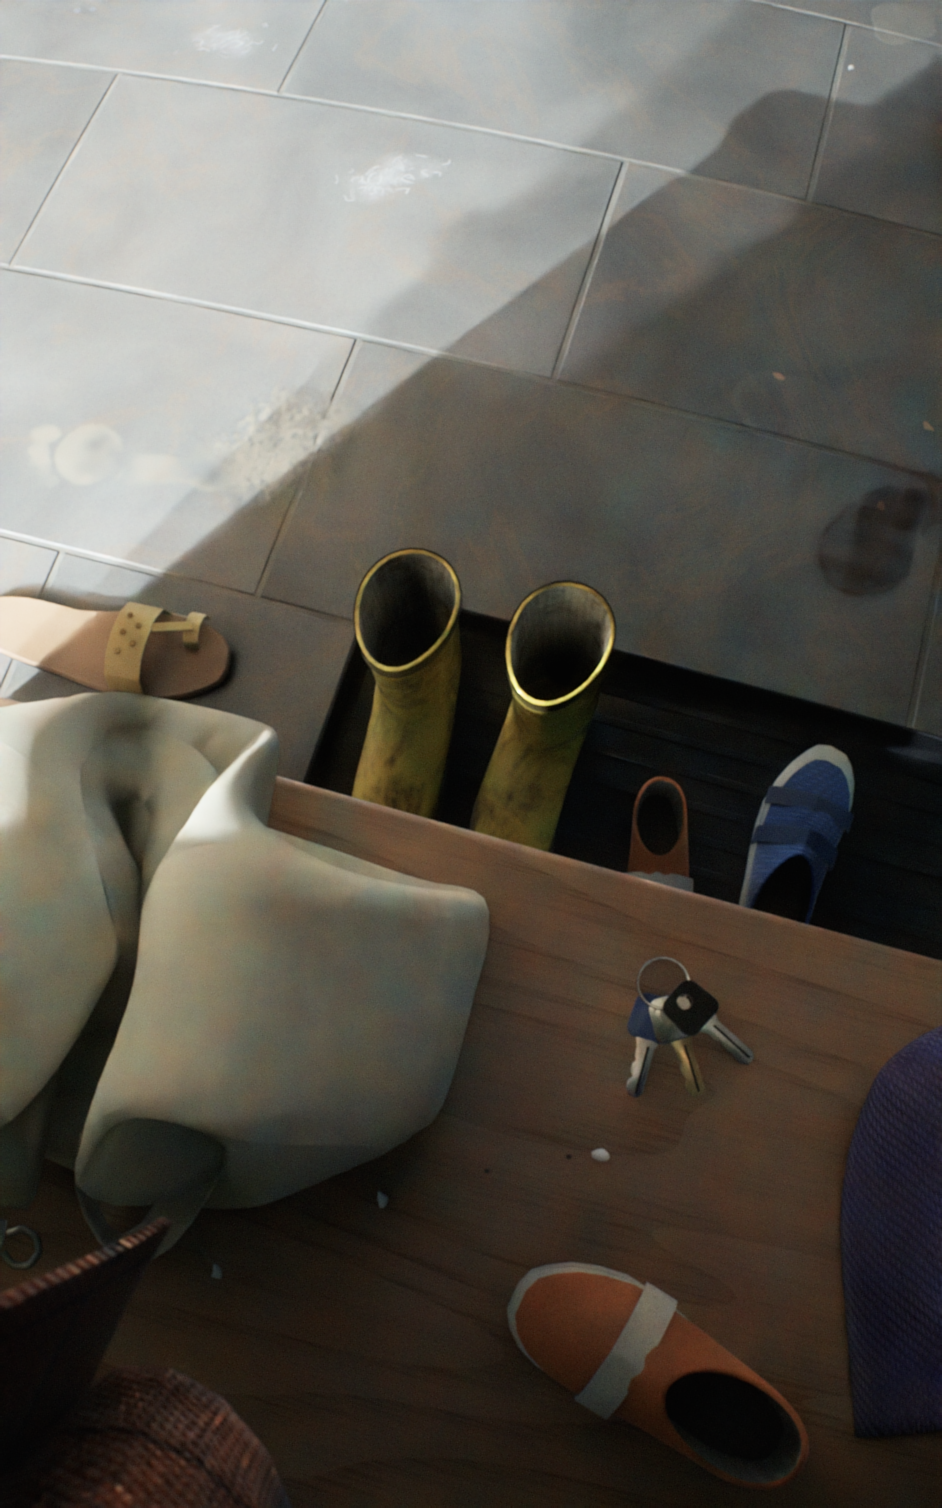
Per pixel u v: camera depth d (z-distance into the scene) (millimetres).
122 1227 615
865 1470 568
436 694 1064
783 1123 621
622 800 1157
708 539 1238
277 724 1194
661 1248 605
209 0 1495
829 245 1343
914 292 1322
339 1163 544
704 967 646
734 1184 613
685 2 1466
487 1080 633
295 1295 603
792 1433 553
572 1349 556
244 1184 531
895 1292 581
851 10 1458
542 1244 607
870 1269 588
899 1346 573
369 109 1426
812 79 1421
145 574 1247
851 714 1147
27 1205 570
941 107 1405
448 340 1318
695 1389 568
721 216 1359
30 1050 523
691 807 1151
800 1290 596
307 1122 524
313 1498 573
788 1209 608
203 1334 599
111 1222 616
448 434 1283
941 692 1182
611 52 1441
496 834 1093
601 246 1350
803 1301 594
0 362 1332
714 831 1145
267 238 1369
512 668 983
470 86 1430
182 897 538
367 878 575
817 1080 626
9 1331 199
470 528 1249
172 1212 578
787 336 1308
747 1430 562
